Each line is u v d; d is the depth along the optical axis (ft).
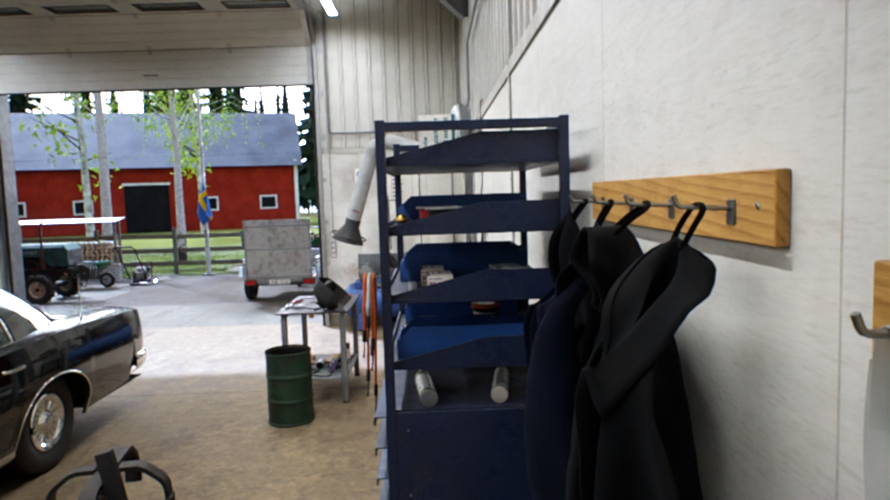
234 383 21.745
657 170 4.091
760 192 2.676
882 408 1.776
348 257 30.792
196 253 75.444
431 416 5.930
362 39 29.997
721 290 3.231
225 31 29.030
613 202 4.363
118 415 18.839
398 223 6.023
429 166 6.080
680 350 3.805
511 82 11.205
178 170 63.322
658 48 4.000
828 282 2.348
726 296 3.177
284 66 29.791
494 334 6.182
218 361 24.797
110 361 17.315
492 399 6.221
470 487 5.993
